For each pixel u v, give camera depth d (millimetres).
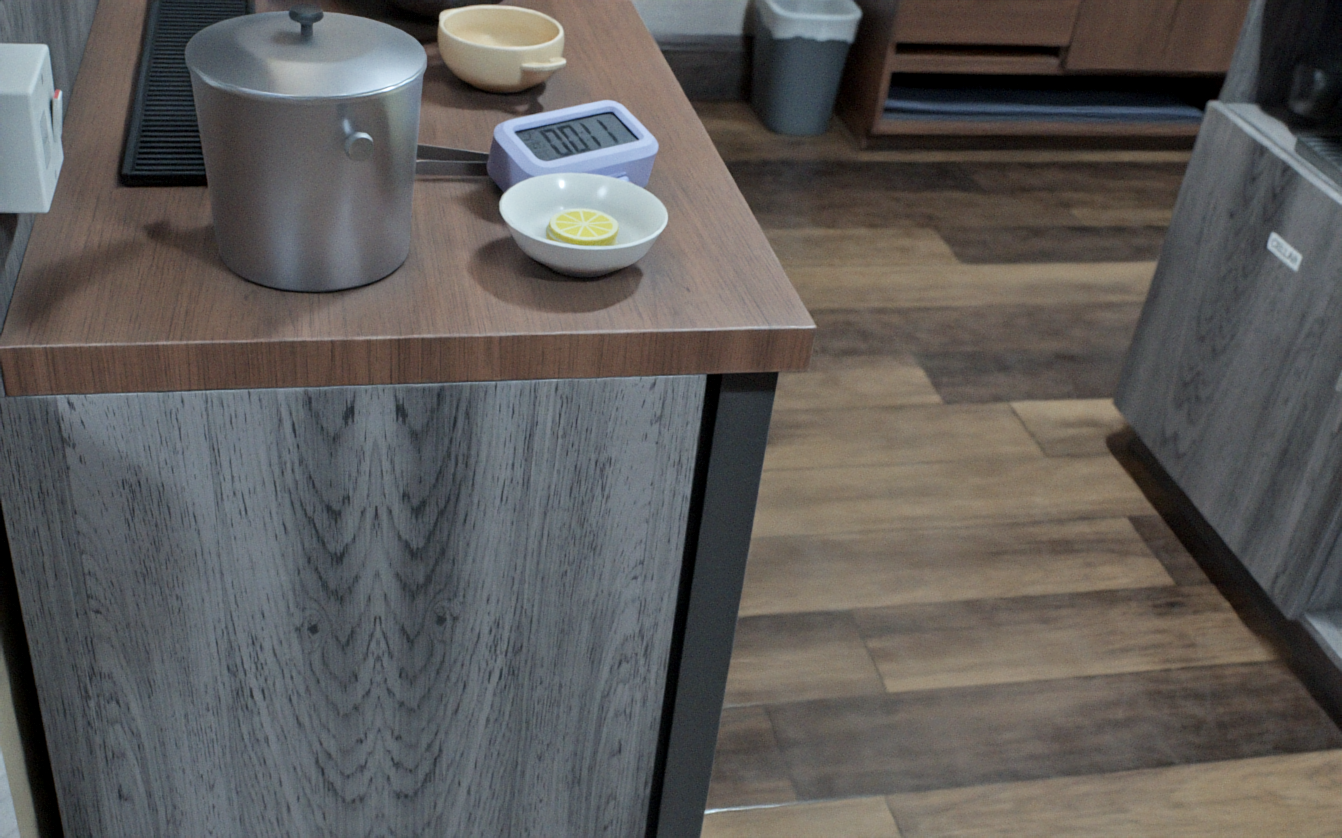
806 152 3646
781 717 2022
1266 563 2205
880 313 3000
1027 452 2629
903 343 2908
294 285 1051
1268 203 2169
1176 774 2007
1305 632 2214
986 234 3359
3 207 969
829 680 2092
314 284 1052
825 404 2694
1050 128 3731
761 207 3359
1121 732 2063
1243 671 2196
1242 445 2252
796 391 2721
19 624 1200
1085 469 2602
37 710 1260
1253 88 2290
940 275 3167
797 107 3674
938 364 2854
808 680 2088
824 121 3723
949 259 3235
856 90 3725
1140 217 3521
